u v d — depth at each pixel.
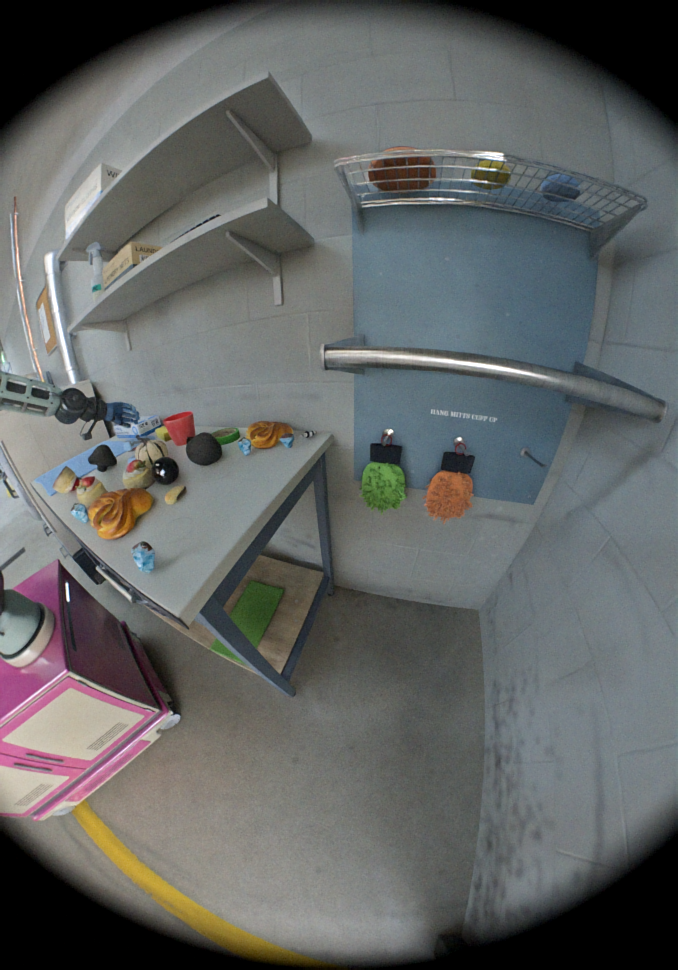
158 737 0.446
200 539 0.331
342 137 0.256
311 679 0.768
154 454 0.525
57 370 1.073
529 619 0.563
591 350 0.370
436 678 0.738
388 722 0.611
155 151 0.176
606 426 0.369
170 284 0.505
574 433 0.488
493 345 0.452
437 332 0.480
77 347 0.873
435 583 0.958
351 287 0.490
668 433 0.199
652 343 0.204
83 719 0.247
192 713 0.586
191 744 0.483
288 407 0.723
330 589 1.091
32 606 0.276
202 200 0.398
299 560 1.149
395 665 0.808
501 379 0.263
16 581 0.831
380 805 0.358
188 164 0.256
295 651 0.731
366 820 0.317
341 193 0.354
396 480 0.667
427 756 0.485
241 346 0.653
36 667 0.209
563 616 0.417
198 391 0.789
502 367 0.250
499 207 0.272
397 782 0.421
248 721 0.601
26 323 0.938
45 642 0.260
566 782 0.150
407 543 0.877
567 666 0.334
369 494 0.724
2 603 0.192
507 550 0.757
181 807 0.277
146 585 0.247
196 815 0.268
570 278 0.299
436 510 0.675
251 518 0.377
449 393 0.548
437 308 0.450
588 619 0.330
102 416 0.469
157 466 0.439
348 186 0.263
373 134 0.240
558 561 0.503
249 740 0.539
